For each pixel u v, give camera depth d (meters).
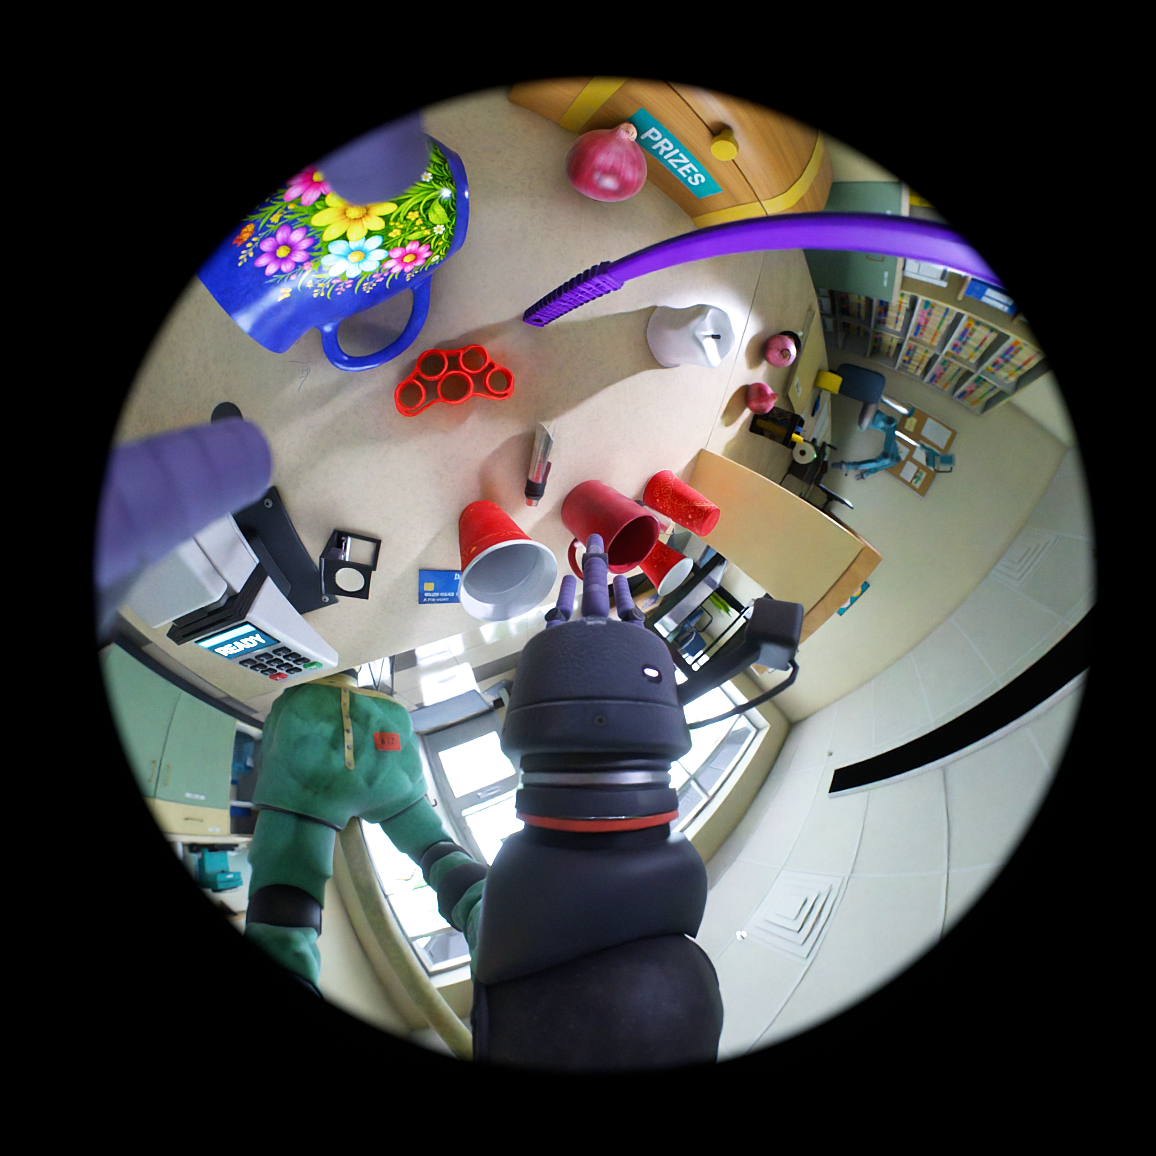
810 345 0.250
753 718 2.651
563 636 0.089
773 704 2.684
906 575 1.055
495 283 0.076
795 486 1.058
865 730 1.025
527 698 0.071
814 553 0.236
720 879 0.785
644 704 0.065
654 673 0.077
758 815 1.301
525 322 0.110
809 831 0.677
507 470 0.202
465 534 0.165
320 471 0.091
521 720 0.065
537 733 0.058
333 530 0.121
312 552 0.115
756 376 0.278
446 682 1.527
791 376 0.313
